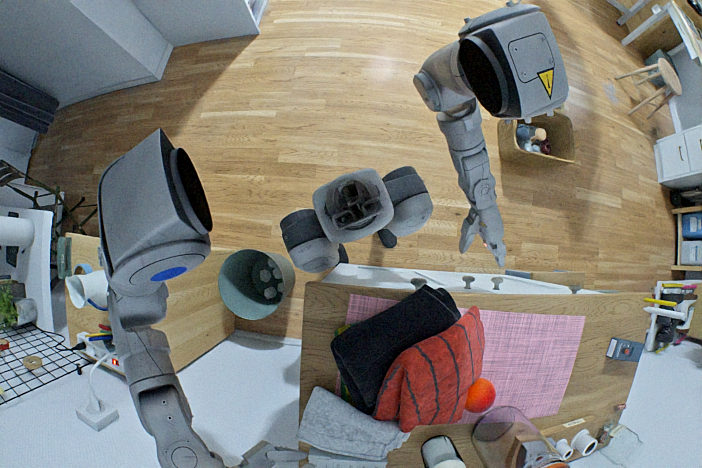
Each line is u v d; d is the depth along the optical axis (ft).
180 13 3.304
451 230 4.063
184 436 0.623
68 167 4.113
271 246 4.044
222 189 4.085
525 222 4.074
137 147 0.391
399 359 0.920
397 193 1.700
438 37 4.239
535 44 0.389
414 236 4.057
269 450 0.783
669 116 4.254
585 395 1.218
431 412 1.051
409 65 4.200
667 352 2.566
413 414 0.958
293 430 1.839
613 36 4.353
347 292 1.252
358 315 1.242
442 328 1.045
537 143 3.998
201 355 2.871
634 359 1.156
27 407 0.748
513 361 1.229
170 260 0.437
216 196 4.079
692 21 1.928
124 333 0.678
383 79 4.183
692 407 1.037
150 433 0.572
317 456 1.126
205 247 0.509
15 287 1.616
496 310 1.249
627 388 1.215
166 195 0.369
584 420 1.162
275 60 4.202
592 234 4.069
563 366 1.226
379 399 1.015
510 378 1.224
